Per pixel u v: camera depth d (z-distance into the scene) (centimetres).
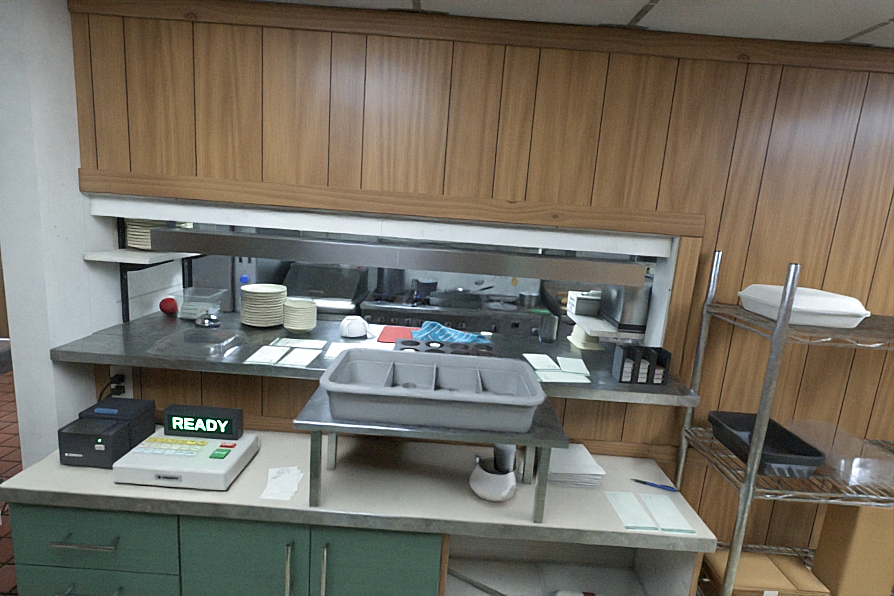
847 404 155.8
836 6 113.1
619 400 137.4
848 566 139.2
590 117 140.3
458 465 145.8
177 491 123.4
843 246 146.4
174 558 125.7
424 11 134.3
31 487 120.7
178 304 183.5
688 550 120.9
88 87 140.3
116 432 130.5
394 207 144.4
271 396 157.6
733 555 125.5
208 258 345.0
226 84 139.7
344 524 120.6
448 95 139.6
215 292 349.5
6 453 291.0
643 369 143.9
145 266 165.7
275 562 125.6
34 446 144.4
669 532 121.4
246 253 142.6
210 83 139.7
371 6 133.3
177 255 162.3
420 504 125.4
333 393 107.9
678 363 152.5
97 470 129.8
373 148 142.6
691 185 143.5
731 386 155.1
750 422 150.1
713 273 144.6
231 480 126.7
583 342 178.8
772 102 139.0
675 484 157.8
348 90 139.7
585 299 188.5
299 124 141.6
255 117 141.4
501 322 370.6
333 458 137.4
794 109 139.2
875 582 140.2
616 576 160.2
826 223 145.2
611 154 142.2
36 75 127.2
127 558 125.9
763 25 126.1
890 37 128.8
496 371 133.7
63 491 120.2
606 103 139.5
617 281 142.9
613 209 143.7
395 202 144.1
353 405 108.7
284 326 168.0
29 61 124.9
